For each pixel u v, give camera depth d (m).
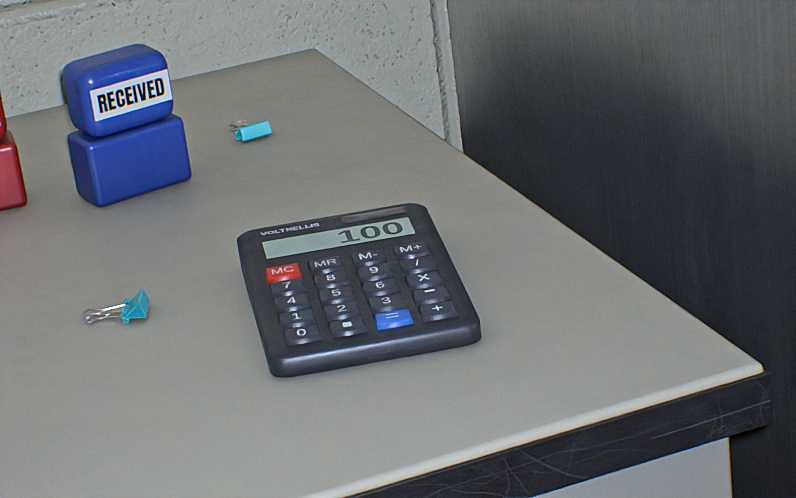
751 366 0.916
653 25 1.141
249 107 1.322
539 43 1.295
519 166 1.377
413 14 1.461
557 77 1.282
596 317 0.979
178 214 1.163
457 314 0.968
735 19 1.053
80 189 1.199
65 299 1.070
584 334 0.963
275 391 0.945
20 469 0.903
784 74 1.021
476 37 1.392
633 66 1.177
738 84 1.067
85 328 1.034
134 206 1.183
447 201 1.135
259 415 0.925
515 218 1.102
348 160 1.212
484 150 1.430
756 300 1.108
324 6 1.434
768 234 1.077
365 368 0.957
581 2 1.221
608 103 1.221
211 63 1.417
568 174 1.303
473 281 1.033
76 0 1.367
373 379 0.945
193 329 1.018
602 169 1.253
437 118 1.495
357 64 1.458
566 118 1.284
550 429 0.886
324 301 0.991
